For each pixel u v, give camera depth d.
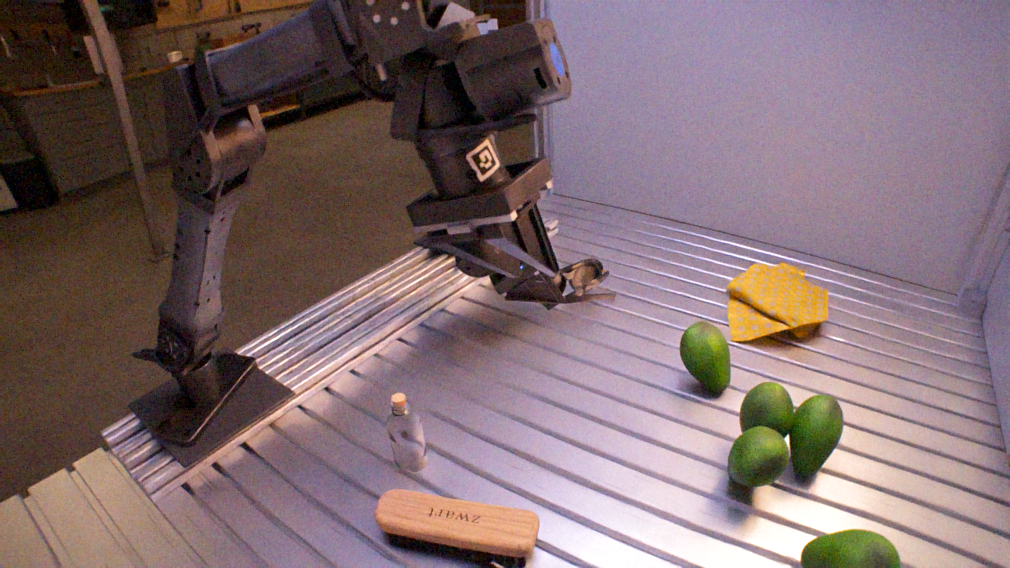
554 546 0.568
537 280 0.903
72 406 1.817
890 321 0.888
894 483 0.586
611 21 1.158
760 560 0.524
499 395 0.789
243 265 2.804
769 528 0.559
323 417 0.754
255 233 3.160
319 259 2.818
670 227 1.248
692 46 1.083
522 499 0.628
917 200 0.936
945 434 0.645
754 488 0.613
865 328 0.876
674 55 1.114
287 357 0.823
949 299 0.939
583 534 0.580
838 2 0.876
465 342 0.911
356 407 0.786
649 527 0.581
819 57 0.941
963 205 0.887
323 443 0.710
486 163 0.446
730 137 1.123
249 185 0.565
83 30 4.061
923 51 0.830
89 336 2.244
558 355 0.863
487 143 0.446
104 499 0.602
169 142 0.482
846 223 1.045
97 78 4.285
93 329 2.296
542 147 1.356
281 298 2.493
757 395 0.619
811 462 0.594
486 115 0.419
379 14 0.383
